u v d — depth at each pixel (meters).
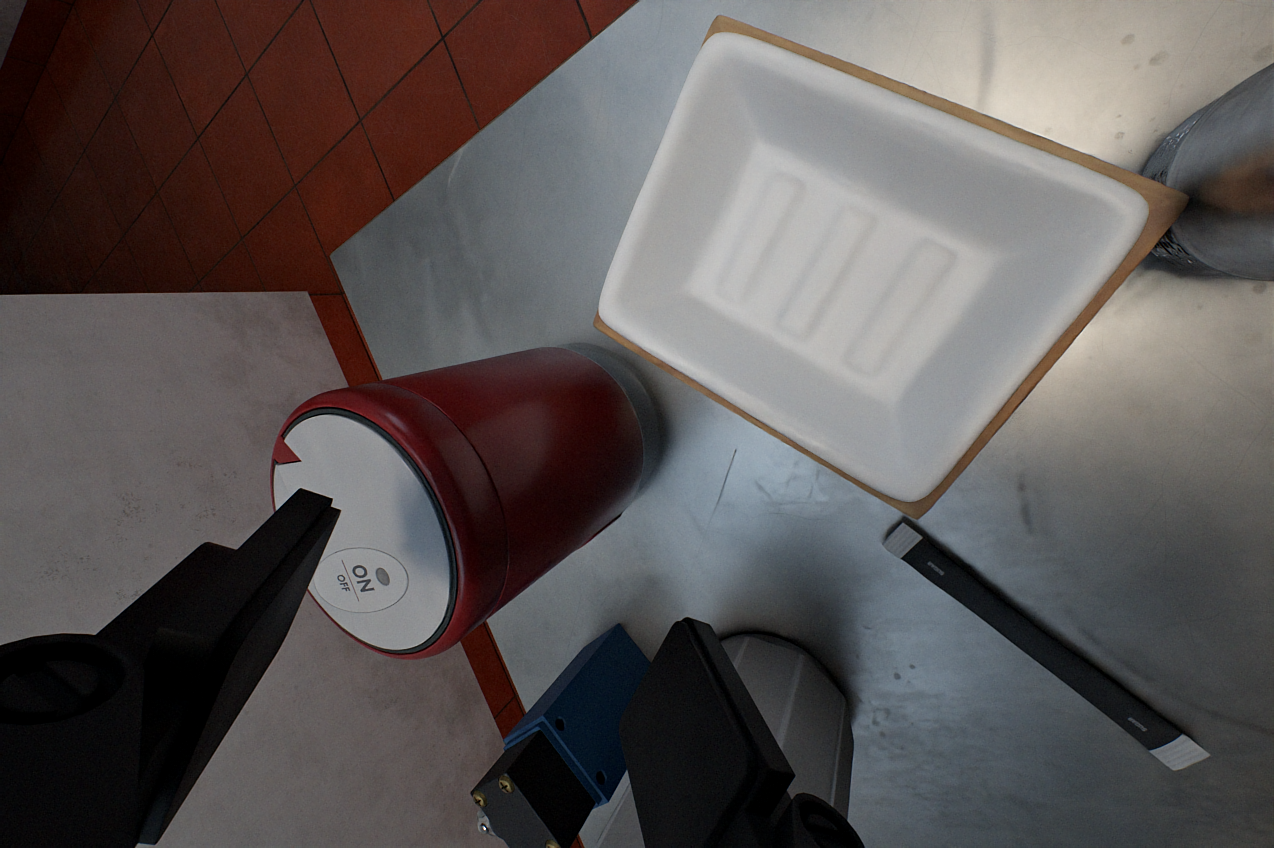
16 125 2.095
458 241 0.248
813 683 0.201
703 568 0.233
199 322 1.206
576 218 0.219
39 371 0.966
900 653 0.204
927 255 0.148
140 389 1.081
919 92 0.131
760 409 0.154
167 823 0.062
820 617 0.215
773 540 0.216
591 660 0.236
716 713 0.090
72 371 1.003
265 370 1.296
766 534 0.216
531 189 0.225
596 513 0.178
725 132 0.153
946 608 0.193
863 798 0.226
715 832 0.080
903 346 0.158
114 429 1.029
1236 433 0.148
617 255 0.163
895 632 0.203
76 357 1.014
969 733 0.200
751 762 0.080
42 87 1.960
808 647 0.221
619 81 0.198
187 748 0.058
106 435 1.017
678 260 0.172
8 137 2.132
